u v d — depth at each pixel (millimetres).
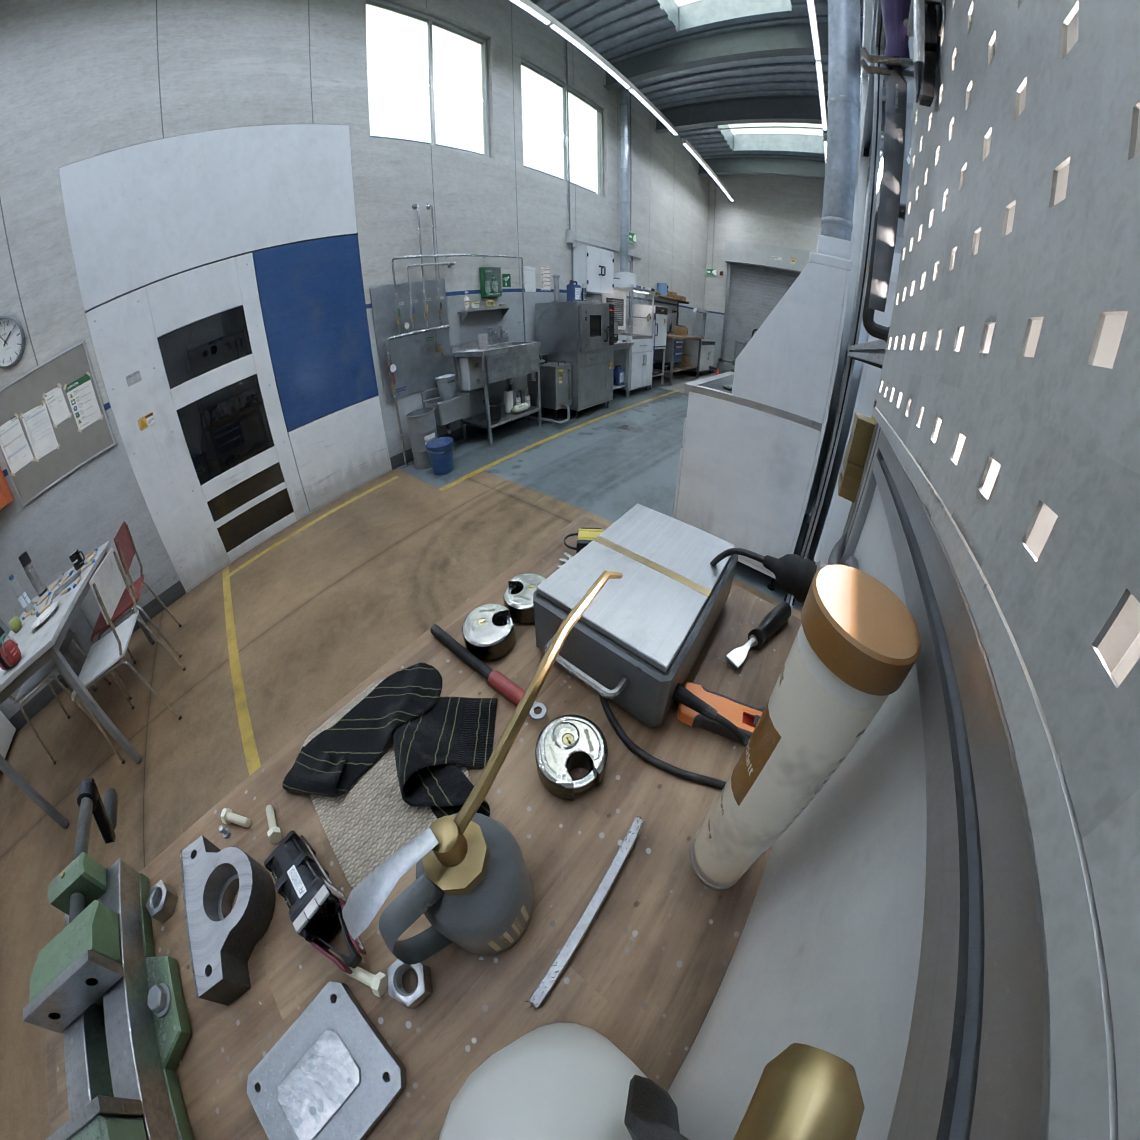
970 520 68
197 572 2124
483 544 2335
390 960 198
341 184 1969
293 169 1617
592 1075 76
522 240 3668
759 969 143
